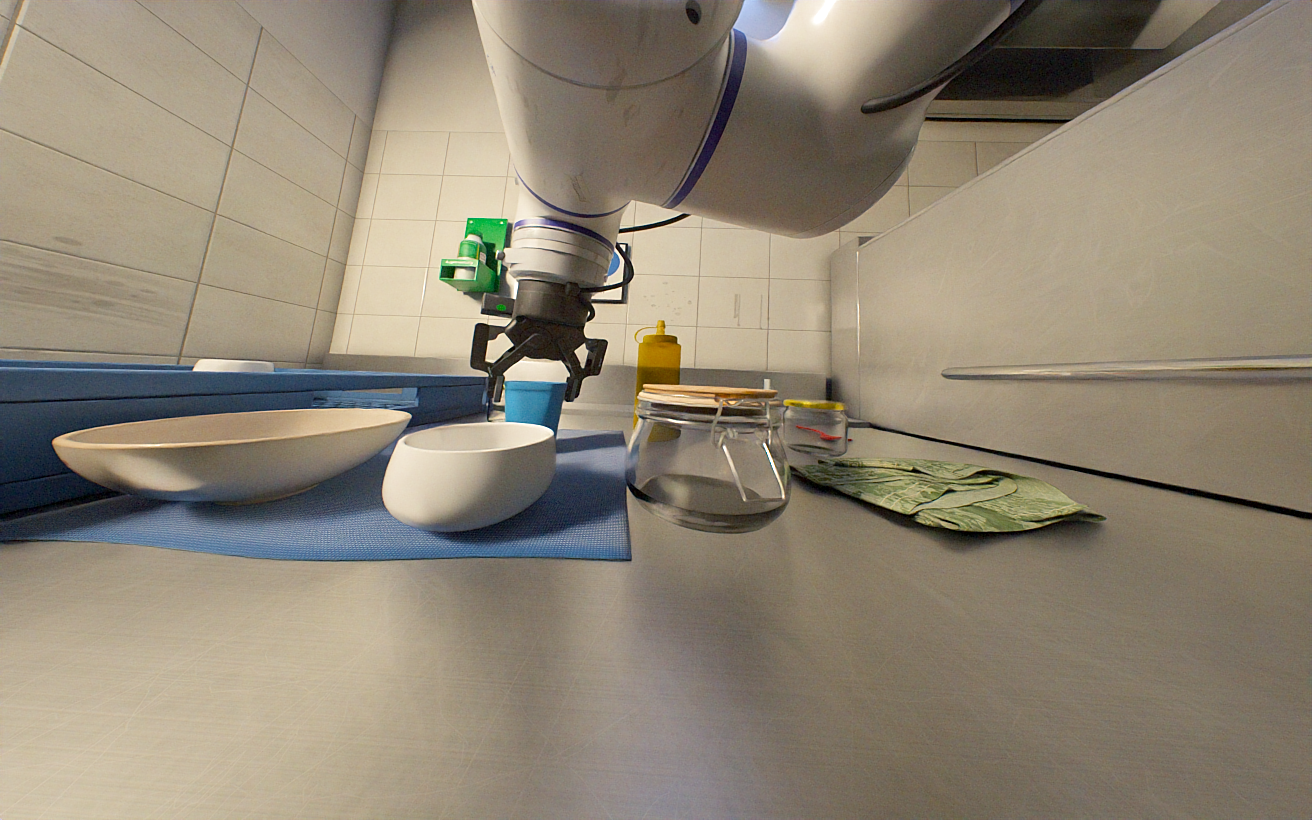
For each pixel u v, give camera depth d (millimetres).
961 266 431
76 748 56
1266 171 223
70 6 402
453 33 878
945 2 109
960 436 417
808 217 191
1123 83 731
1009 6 115
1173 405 254
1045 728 67
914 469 232
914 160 798
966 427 410
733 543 138
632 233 792
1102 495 228
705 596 103
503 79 117
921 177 792
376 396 573
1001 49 799
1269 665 85
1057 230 333
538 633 86
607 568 116
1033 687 76
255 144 600
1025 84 786
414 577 107
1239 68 236
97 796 50
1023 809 53
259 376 223
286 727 61
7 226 373
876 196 177
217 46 539
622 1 84
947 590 112
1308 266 206
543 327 274
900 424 511
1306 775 60
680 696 70
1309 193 208
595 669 76
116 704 64
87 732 59
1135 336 276
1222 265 237
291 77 651
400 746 59
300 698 66
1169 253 261
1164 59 674
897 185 791
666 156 147
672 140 140
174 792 51
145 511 143
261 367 367
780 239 781
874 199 179
